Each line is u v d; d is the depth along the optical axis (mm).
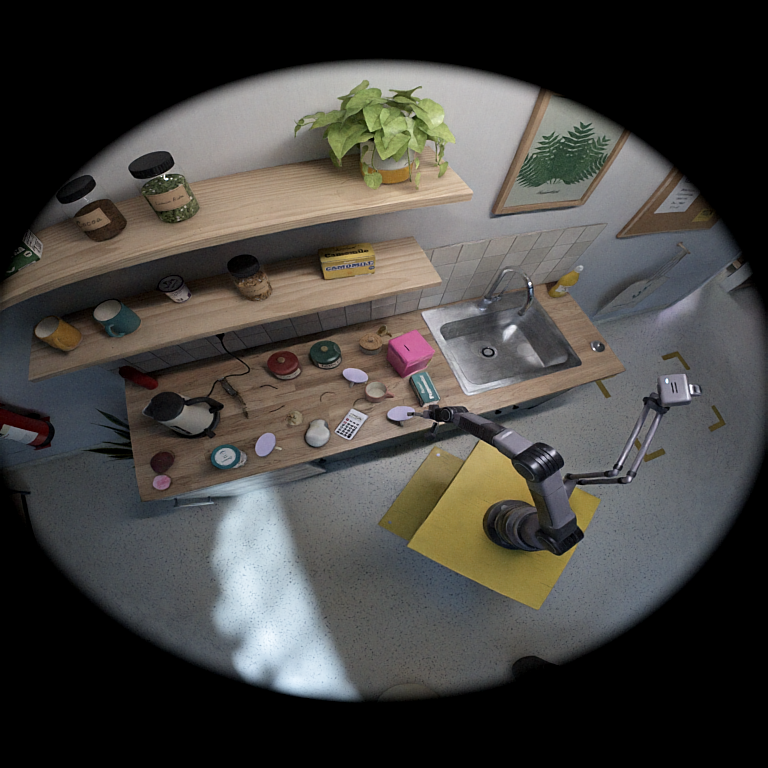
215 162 594
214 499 1933
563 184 904
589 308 2109
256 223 565
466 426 854
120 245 542
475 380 1507
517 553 1129
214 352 1308
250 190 605
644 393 2300
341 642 1630
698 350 2477
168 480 1121
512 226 1067
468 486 1226
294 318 1239
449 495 1211
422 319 1437
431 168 648
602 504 1974
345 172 634
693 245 1556
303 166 641
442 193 613
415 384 1227
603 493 2003
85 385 1248
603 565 1818
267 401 1264
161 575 1734
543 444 696
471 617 1700
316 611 1698
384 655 1604
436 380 1319
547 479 685
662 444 2143
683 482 2032
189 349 1230
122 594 1662
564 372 1350
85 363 787
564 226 1137
